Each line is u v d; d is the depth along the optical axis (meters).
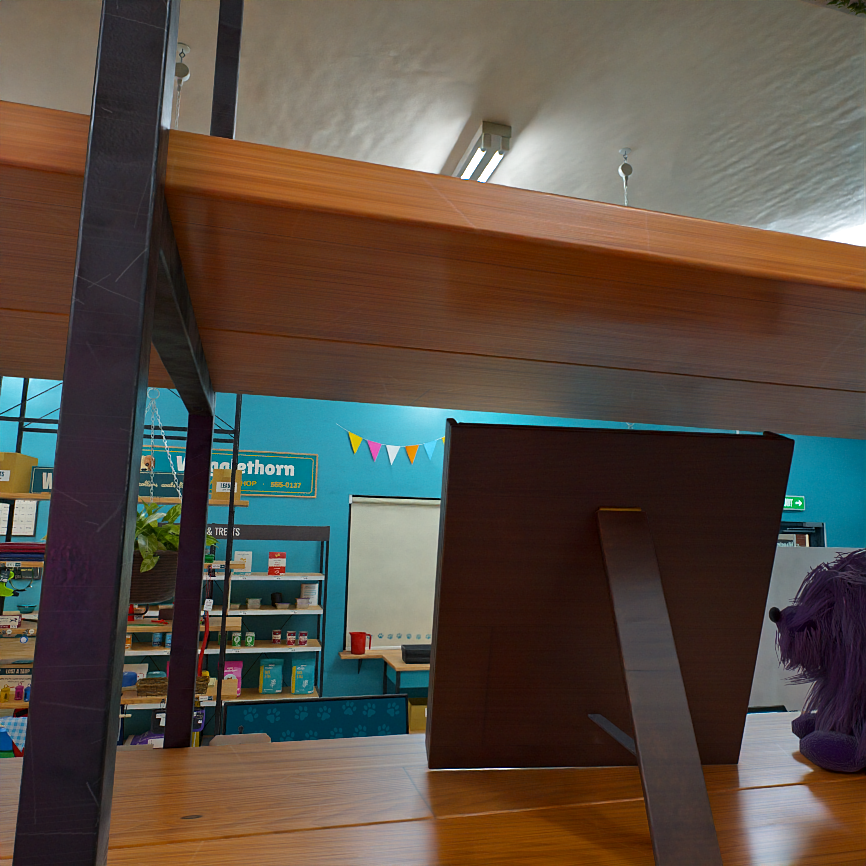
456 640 0.577
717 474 0.568
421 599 6.388
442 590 0.565
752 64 2.161
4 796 0.523
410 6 1.955
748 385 0.616
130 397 0.242
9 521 4.091
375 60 2.182
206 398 0.605
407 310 0.429
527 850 0.453
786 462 0.572
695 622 0.596
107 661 0.229
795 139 2.559
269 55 2.170
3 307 0.442
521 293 0.394
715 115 2.425
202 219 0.309
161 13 0.264
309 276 0.375
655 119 2.456
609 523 0.552
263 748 0.652
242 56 2.178
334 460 6.287
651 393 0.659
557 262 0.348
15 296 0.420
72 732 0.223
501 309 0.423
